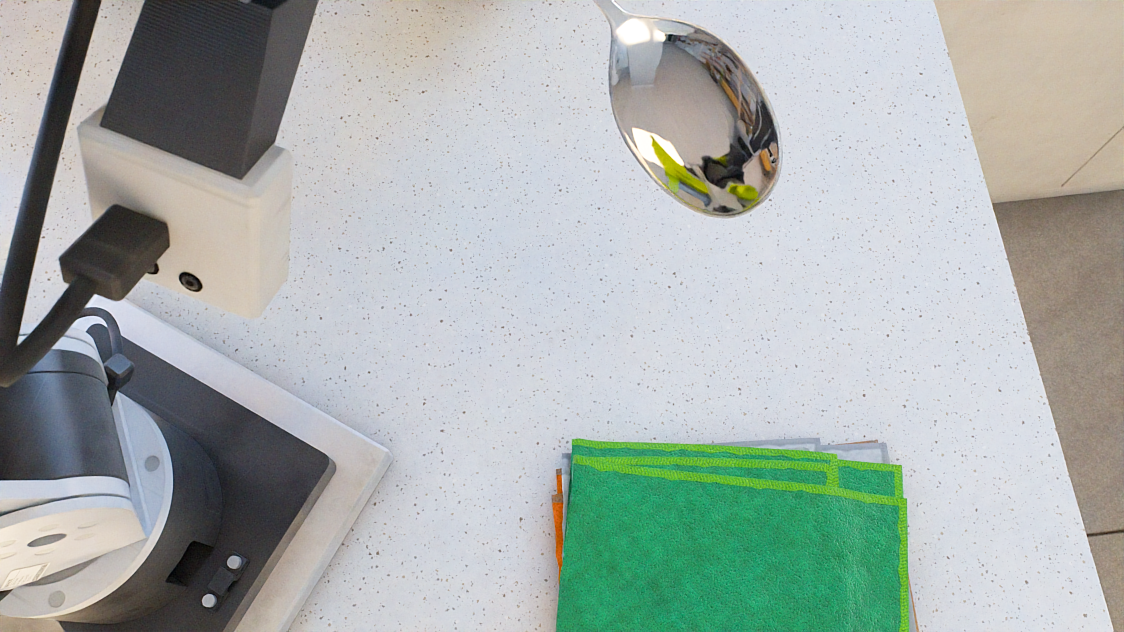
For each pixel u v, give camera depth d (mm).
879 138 549
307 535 458
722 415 495
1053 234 1507
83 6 171
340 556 470
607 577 449
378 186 535
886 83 561
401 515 477
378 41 565
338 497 464
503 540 473
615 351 506
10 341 159
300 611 461
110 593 376
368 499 479
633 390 499
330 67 559
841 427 494
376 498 479
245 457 454
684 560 452
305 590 452
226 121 173
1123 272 1488
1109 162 1312
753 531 457
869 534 465
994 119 1156
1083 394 1424
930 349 509
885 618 453
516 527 476
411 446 488
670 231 528
